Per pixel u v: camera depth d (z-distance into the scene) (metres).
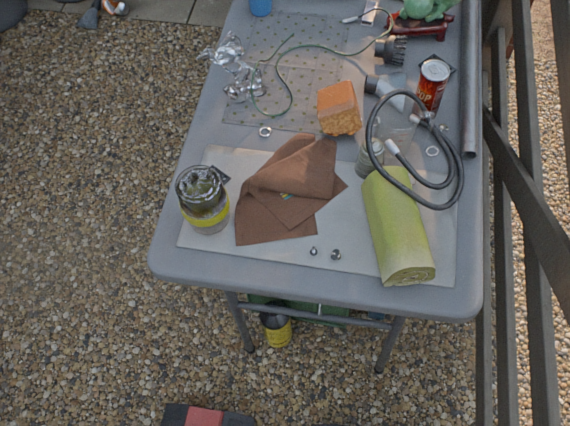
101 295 1.723
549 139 2.002
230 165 1.057
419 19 1.212
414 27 1.189
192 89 2.161
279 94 1.148
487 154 1.691
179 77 2.192
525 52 1.358
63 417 1.537
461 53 1.200
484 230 1.557
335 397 1.554
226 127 1.107
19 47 2.296
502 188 1.406
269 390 1.565
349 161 1.058
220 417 1.444
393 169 0.954
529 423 1.505
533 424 0.986
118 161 1.985
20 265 1.784
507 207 1.374
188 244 0.971
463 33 1.198
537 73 2.164
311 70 1.181
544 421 0.938
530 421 1.509
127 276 1.755
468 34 1.183
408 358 1.606
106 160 1.995
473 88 1.103
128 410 1.546
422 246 0.883
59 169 1.974
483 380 1.349
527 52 1.356
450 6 1.167
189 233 0.982
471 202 1.006
